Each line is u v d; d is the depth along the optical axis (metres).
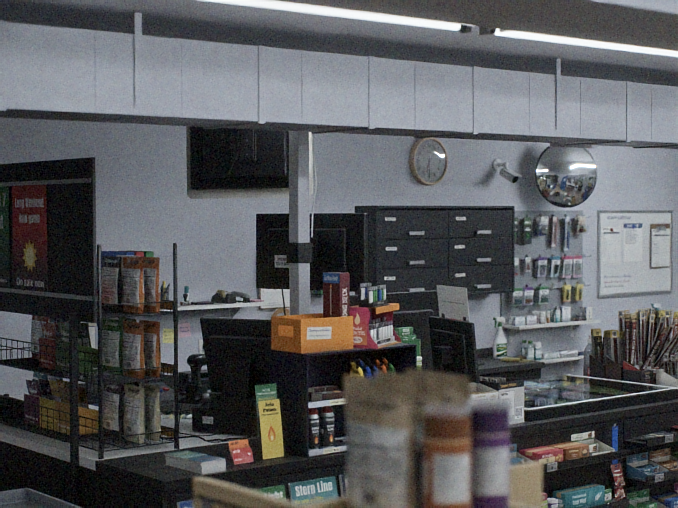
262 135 5.454
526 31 3.462
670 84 5.749
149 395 4.931
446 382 2.208
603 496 5.609
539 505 2.547
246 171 5.489
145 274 4.922
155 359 4.890
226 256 7.149
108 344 5.008
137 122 4.193
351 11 3.375
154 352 4.891
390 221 7.644
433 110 4.665
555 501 5.388
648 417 5.953
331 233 5.090
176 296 4.888
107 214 6.676
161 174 6.875
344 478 4.787
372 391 2.157
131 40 3.878
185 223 6.977
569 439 5.608
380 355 5.198
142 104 3.906
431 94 4.658
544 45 4.676
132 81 3.883
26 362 5.414
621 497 5.792
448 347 5.266
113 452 4.834
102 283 5.040
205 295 7.068
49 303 4.931
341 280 4.858
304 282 5.042
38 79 3.690
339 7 3.047
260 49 4.172
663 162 9.598
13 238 5.157
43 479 5.003
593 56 5.011
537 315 8.642
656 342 6.330
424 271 7.826
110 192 6.685
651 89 5.457
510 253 8.297
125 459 4.695
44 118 4.003
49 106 3.713
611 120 5.296
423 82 4.632
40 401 5.238
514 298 8.506
